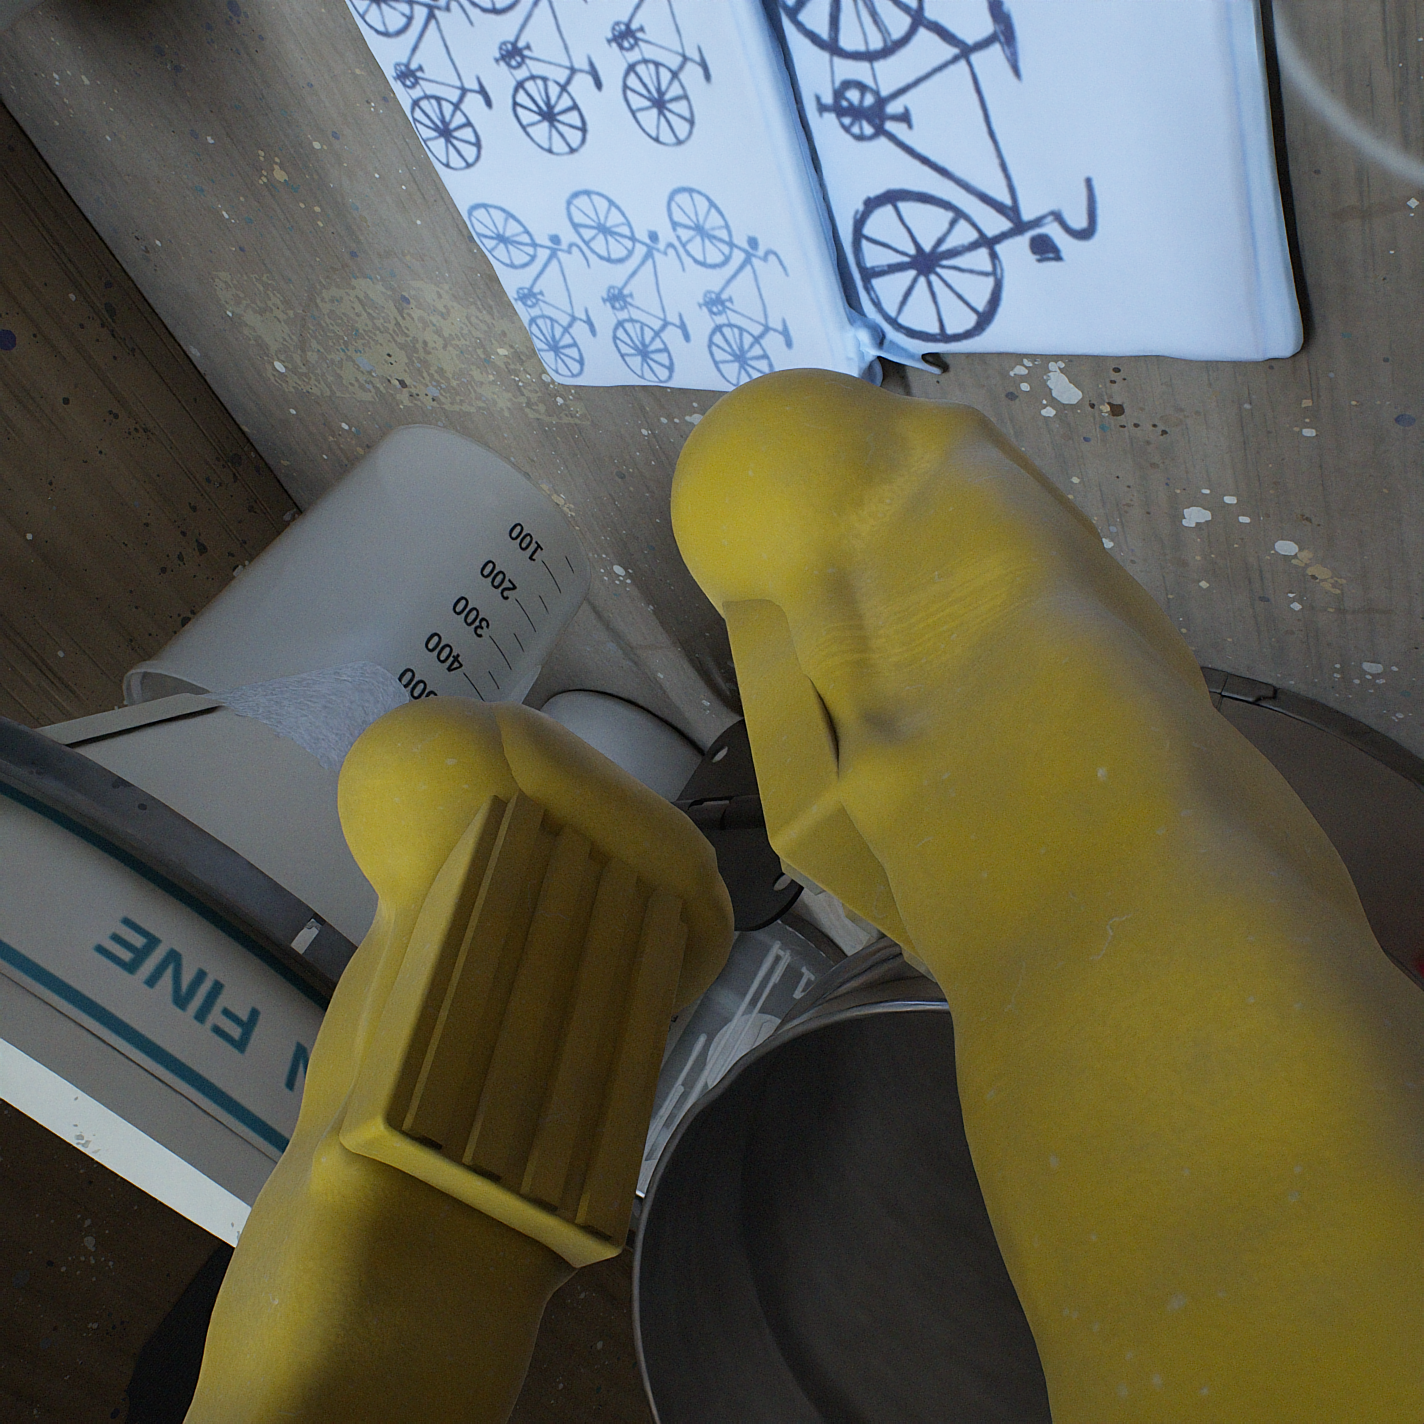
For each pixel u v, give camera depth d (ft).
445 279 1.344
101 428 1.615
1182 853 0.193
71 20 1.324
